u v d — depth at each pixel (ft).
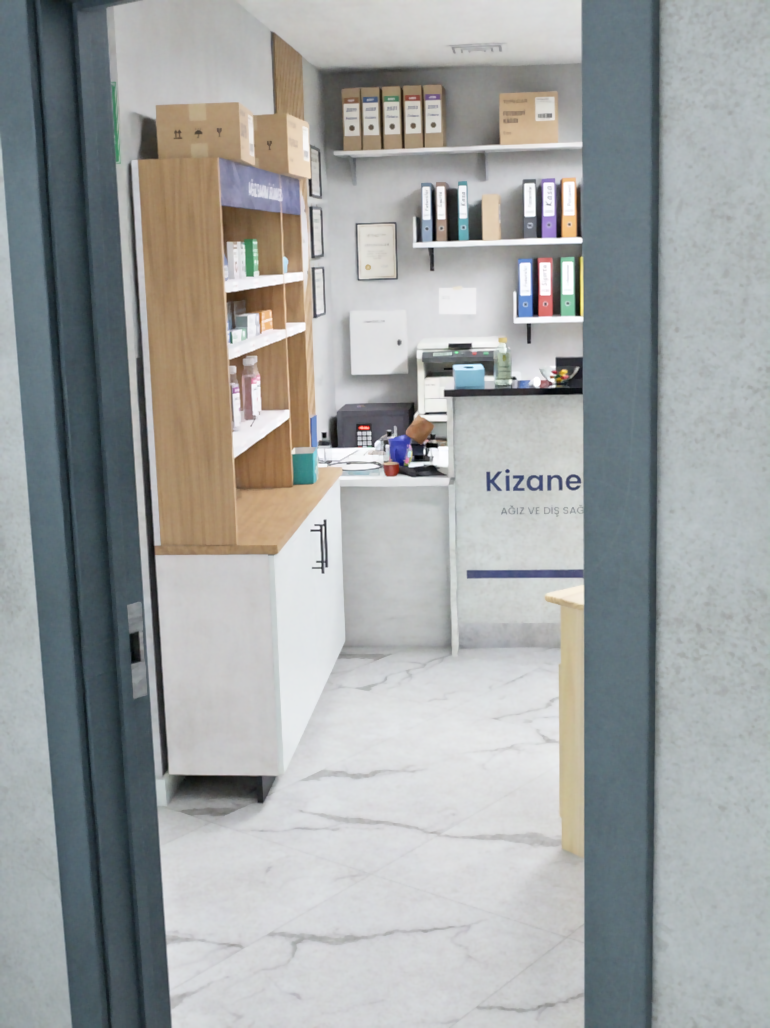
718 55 4.548
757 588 4.781
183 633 13.465
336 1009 9.944
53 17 6.637
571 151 25.034
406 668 17.992
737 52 4.507
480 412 18.145
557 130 24.203
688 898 5.161
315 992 10.183
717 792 5.011
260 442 16.311
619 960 5.331
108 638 7.286
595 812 5.286
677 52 4.635
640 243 4.774
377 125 24.431
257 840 12.861
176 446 13.114
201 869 12.287
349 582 18.903
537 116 24.186
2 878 8.022
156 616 13.583
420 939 10.922
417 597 18.846
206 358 12.923
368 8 18.438
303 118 22.668
